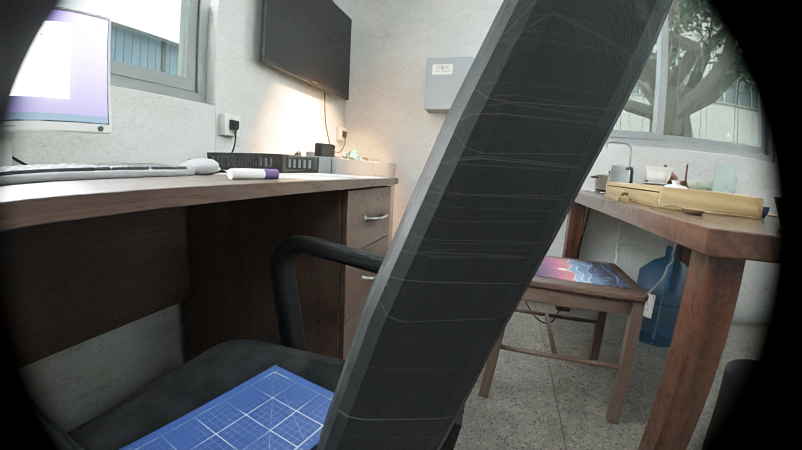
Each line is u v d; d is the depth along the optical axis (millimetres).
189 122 1204
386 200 1268
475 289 94
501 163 84
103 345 960
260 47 1435
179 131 1168
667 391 651
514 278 93
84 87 682
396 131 2313
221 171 976
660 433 639
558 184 87
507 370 1371
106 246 877
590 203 1352
